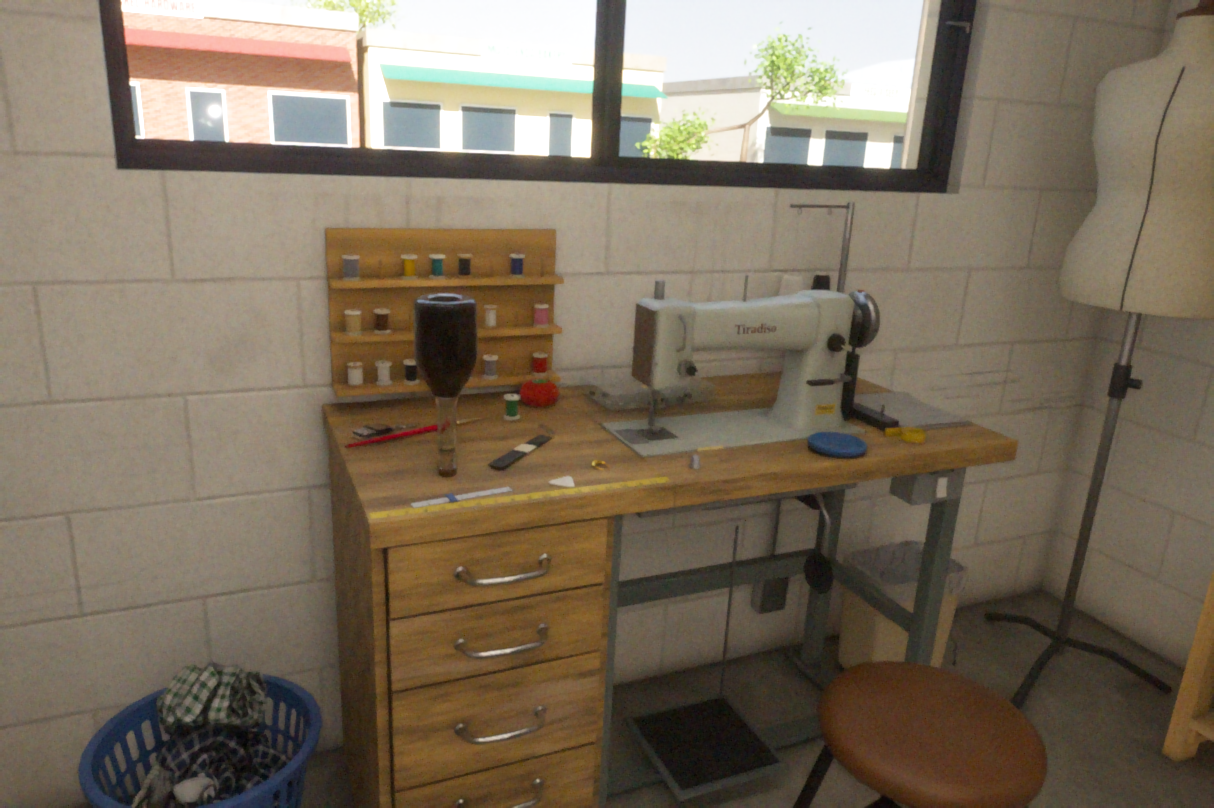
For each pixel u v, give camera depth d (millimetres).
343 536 1514
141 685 1660
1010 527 2570
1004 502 2526
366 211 1577
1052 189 2246
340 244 1562
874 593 1966
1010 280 2279
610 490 1306
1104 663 2336
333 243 1556
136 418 1521
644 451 1469
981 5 2020
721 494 1384
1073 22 2114
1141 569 2414
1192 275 1832
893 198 2048
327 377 1634
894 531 2375
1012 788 1181
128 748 1538
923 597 1807
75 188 1387
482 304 1701
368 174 1598
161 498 1577
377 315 1590
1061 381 2475
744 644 2270
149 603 1622
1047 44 2101
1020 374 2398
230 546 1652
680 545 2090
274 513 1668
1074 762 1944
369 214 1580
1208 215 1823
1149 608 2401
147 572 1604
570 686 1382
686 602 2149
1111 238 1919
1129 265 1887
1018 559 2629
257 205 1501
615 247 1796
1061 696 2182
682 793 1691
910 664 1446
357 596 1388
